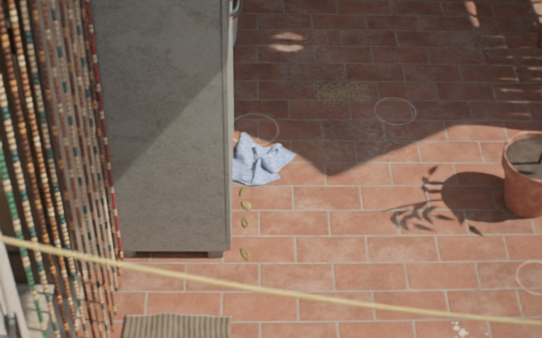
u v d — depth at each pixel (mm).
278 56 4543
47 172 3145
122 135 3152
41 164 2115
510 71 4502
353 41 4648
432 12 4858
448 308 3435
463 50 4617
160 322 3348
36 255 2072
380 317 3402
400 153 4051
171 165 3250
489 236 3703
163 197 3355
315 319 3391
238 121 4185
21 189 1931
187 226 3459
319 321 3385
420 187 3901
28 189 3134
